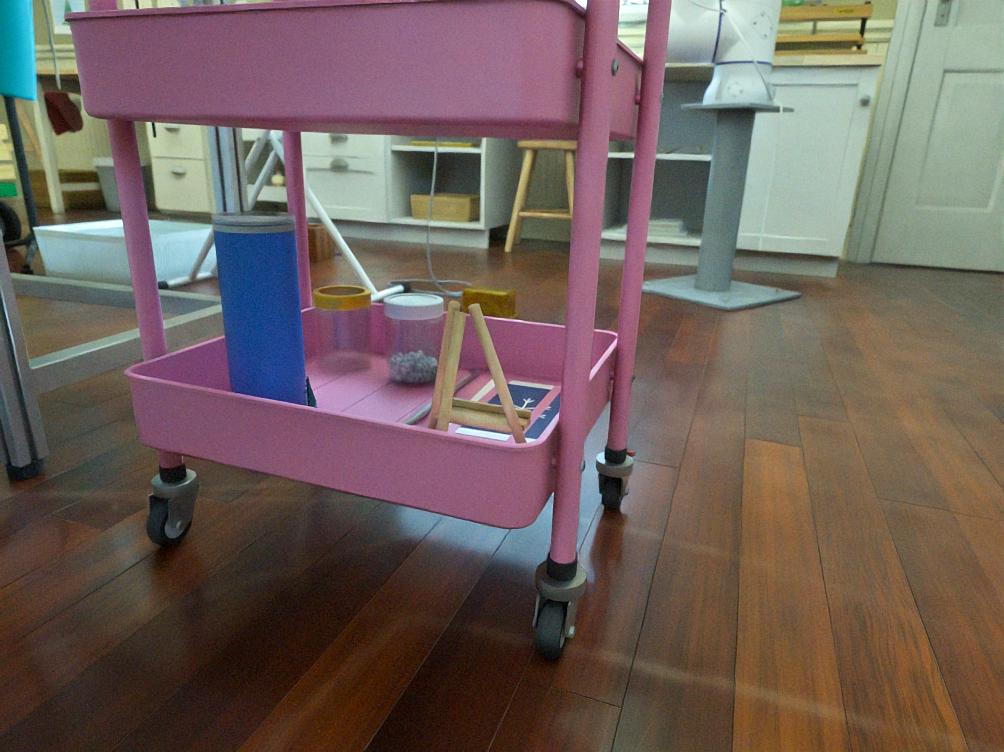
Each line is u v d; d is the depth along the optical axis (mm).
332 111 444
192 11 455
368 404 728
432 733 486
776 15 1818
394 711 503
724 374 1320
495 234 3376
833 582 676
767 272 2550
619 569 686
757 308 1921
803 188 2394
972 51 2532
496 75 399
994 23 2493
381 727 489
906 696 534
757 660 567
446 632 588
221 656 552
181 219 3494
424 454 502
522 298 1951
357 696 516
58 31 4017
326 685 526
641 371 1322
